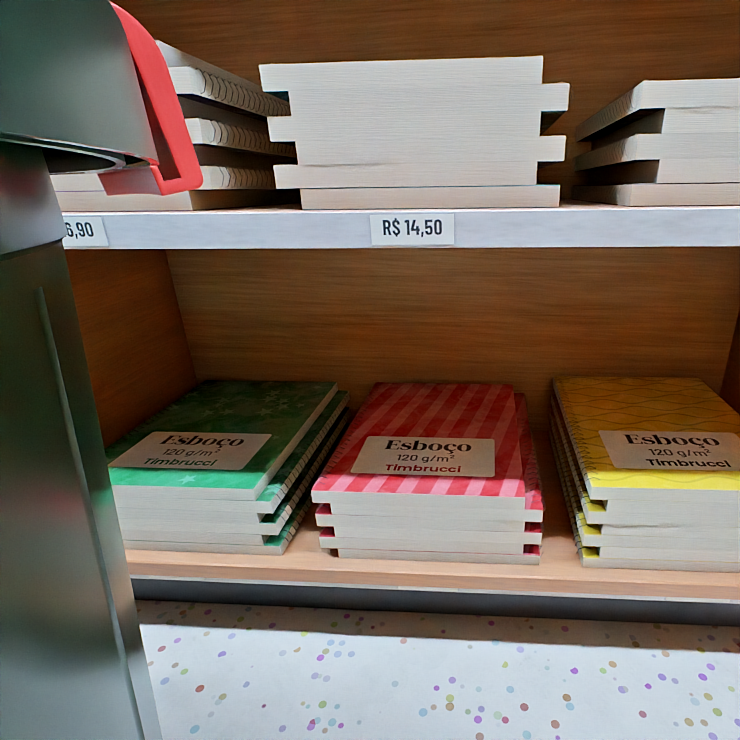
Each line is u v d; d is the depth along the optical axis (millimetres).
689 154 353
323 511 498
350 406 788
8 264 120
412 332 731
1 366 116
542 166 454
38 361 132
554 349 728
